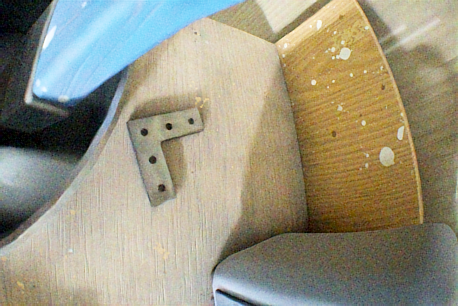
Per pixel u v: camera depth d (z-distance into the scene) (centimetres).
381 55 16.0
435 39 12.1
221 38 24.1
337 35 20.5
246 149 20.1
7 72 8.9
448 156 10.4
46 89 5.1
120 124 15.7
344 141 18.8
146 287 12.2
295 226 19.5
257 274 9.8
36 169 11.9
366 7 19.0
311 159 21.9
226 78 22.1
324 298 6.0
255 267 10.5
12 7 11.7
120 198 13.9
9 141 11.6
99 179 13.7
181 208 15.4
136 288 11.9
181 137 17.5
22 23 13.2
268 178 20.1
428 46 12.8
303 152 23.0
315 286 6.8
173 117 17.4
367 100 17.1
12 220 10.1
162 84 18.5
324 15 22.1
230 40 24.7
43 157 12.3
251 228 17.3
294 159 22.7
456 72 10.2
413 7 14.0
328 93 21.1
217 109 20.2
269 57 27.1
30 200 11.0
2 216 9.9
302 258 9.5
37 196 11.3
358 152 17.2
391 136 14.5
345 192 17.6
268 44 28.2
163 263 13.3
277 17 31.7
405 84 15.1
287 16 29.9
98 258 11.8
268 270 9.7
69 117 13.9
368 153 16.3
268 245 13.1
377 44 16.5
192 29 22.5
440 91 11.8
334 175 19.1
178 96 18.8
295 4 28.6
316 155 21.4
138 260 12.7
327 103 21.1
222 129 19.6
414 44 14.2
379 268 5.5
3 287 8.3
